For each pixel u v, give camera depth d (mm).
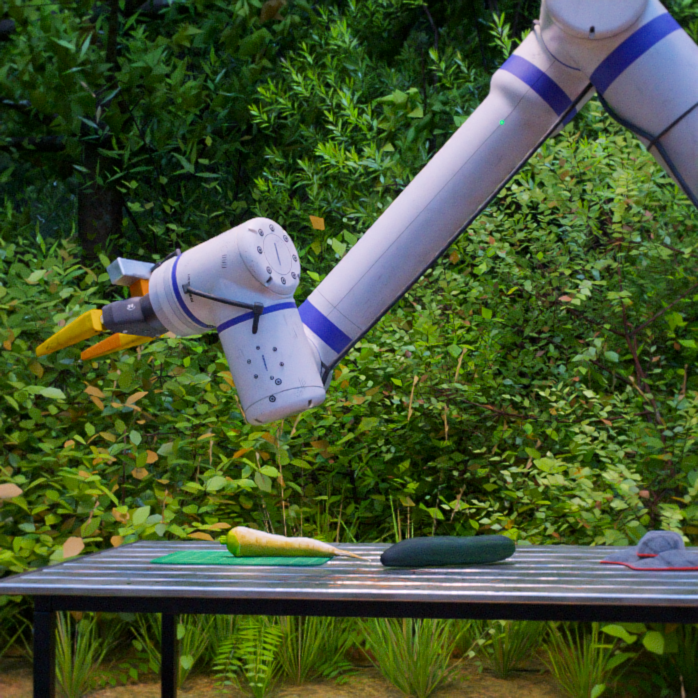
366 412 3954
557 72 1669
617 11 1507
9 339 3816
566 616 1513
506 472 3219
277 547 1871
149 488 4411
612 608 1506
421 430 4450
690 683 3441
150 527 3616
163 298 1628
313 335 1697
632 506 3307
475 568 1751
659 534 1771
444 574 1683
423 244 1698
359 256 1704
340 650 3673
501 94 1694
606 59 1536
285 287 1587
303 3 5886
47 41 5991
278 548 1872
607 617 1506
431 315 3957
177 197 7250
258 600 1568
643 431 3441
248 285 1570
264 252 1573
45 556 3666
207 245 1609
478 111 1710
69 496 3725
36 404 4147
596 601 1486
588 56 1551
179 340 4043
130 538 3600
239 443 4022
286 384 1563
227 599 1574
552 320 4028
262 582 1603
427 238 1697
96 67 5837
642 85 1522
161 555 1933
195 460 3997
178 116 6711
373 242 1702
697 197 1539
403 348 3771
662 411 4361
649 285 3820
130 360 4106
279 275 1583
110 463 4112
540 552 1964
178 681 3601
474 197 1701
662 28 1524
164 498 3530
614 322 4364
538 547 2043
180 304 1619
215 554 1919
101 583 1596
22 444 4052
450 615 1533
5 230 7046
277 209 7472
